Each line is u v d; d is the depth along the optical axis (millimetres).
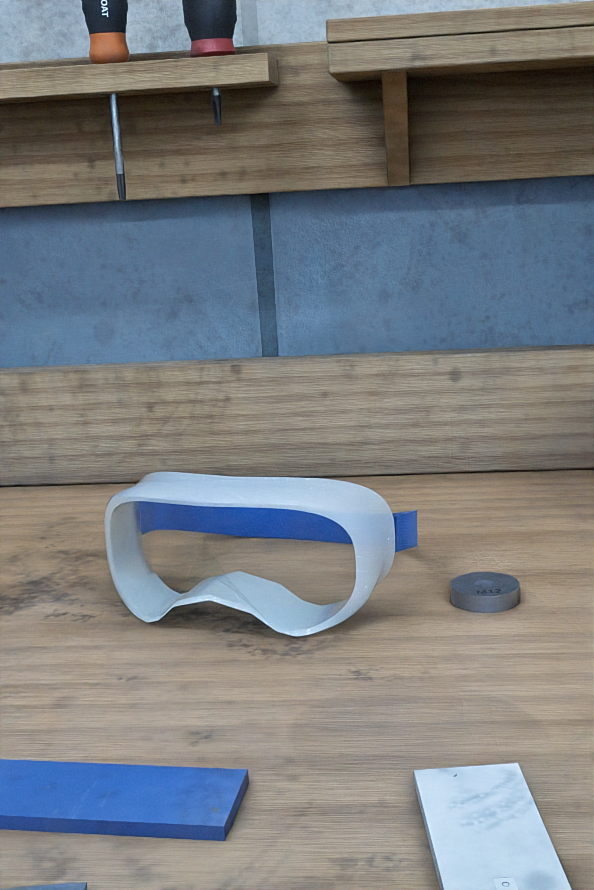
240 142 831
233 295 882
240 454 883
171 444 886
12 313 900
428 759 472
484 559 693
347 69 717
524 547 709
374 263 865
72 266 887
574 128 809
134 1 835
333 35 713
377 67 715
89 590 680
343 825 430
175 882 402
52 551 752
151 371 873
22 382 884
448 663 558
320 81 816
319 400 867
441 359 852
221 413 876
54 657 591
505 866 390
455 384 855
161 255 879
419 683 539
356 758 476
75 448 893
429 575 672
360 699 527
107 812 436
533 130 811
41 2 841
